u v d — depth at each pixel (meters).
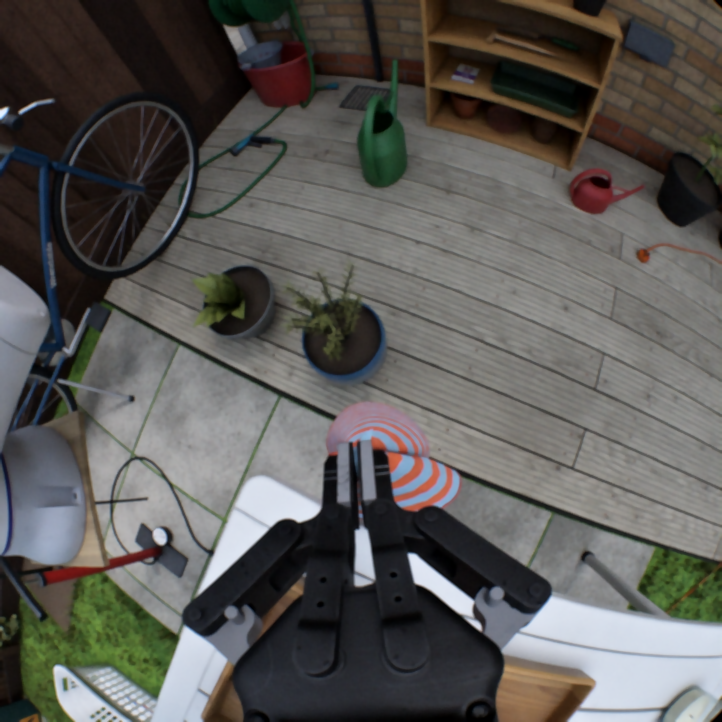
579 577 0.825
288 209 1.297
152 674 0.928
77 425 0.384
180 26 0.993
